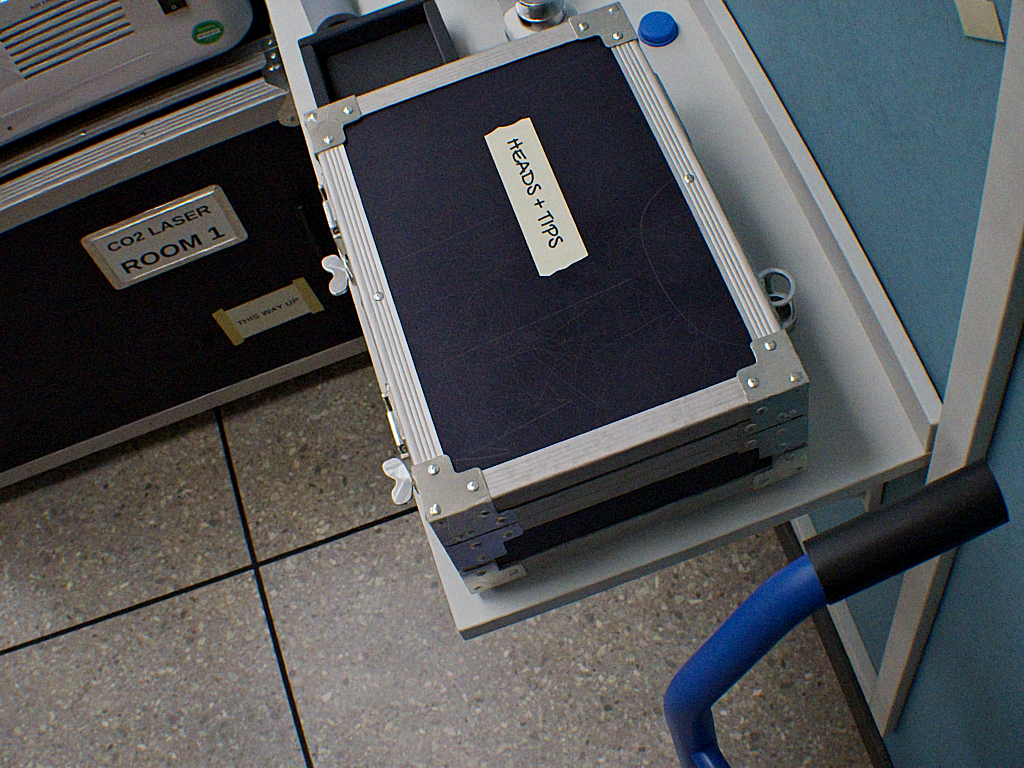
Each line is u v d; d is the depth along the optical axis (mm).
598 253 891
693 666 691
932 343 886
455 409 856
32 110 1455
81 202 1523
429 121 963
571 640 1766
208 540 1912
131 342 1765
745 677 1706
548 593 933
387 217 930
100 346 1750
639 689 1721
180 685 1818
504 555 899
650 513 911
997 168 627
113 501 1965
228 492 1942
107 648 1859
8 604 1914
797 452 902
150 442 2000
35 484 1999
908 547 604
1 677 1862
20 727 1821
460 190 931
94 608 1890
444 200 929
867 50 799
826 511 1457
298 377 2010
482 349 872
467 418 852
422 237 918
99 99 1478
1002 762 1041
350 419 1965
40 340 1700
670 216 895
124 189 1530
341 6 1169
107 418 1886
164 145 1492
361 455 1936
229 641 1837
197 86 1516
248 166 1567
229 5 1441
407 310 894
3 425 1821
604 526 909
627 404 839
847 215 980
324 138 966
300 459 1948
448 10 1189
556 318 874
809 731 1659
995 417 800
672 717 724
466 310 887
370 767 1727
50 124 1487
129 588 1897
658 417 830
